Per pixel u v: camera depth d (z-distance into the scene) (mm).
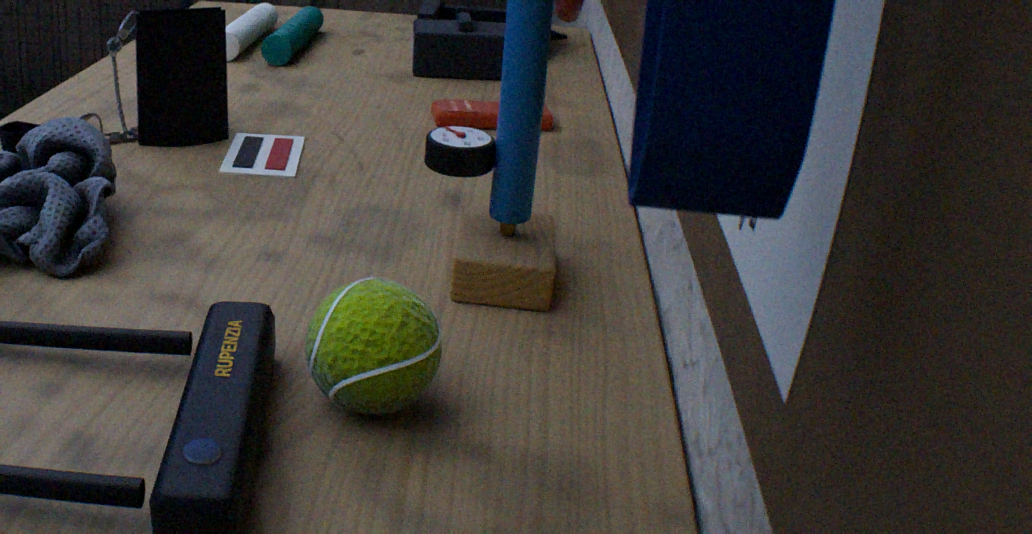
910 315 156
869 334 174
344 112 872
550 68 1009
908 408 152
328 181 713
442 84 955
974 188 138
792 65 174
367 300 416
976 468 128
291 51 1017
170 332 468
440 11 1155
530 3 497
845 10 208
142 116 785
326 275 569
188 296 547
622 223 625
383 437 414
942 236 148
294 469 395
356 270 574
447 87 944
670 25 181
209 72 782
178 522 332
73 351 490
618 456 388
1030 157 123
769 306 246
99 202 590
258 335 443
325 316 422
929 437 143
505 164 528
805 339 213
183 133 787
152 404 444
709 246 333
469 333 499
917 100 164
